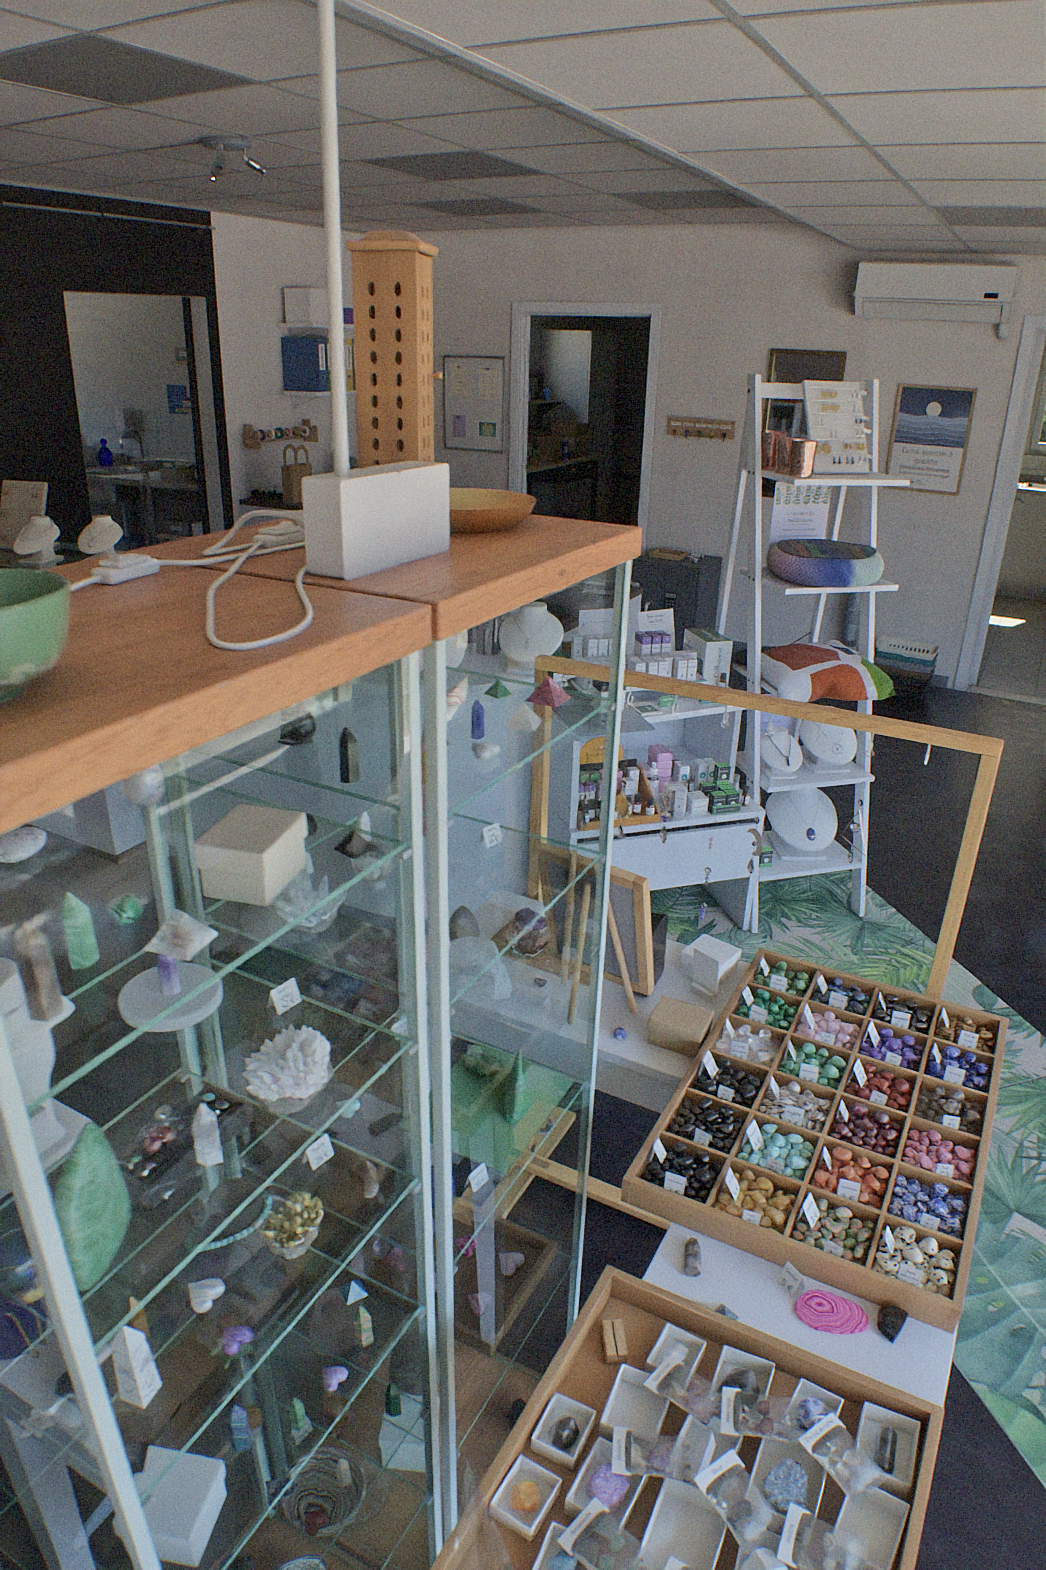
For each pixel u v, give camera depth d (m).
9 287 4.424
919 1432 1.003
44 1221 0.565
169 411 7.215
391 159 3.864
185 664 0.625
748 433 3.048
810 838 3.342
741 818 3.156
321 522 0.836
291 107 2.982
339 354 0.799
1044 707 5.598
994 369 5.151
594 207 5.103
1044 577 7.969
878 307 5.163
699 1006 1.609
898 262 5.040
